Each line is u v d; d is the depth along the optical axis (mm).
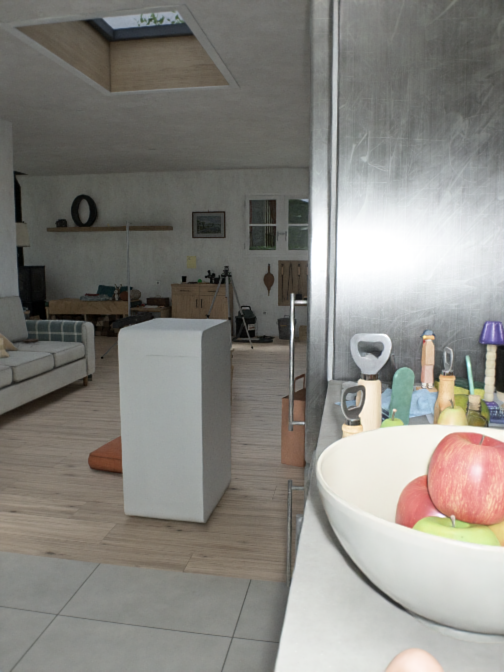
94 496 2819
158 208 8726
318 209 1286
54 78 4081
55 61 3692
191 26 3150
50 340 5175
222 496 2832
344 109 1246
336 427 945
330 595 469
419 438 566
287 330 8284
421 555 344
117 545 2333
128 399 2465
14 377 4034
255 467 3231
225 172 8474
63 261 9117
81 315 8976
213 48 3496
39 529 2461
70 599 1948
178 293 8496
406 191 1247
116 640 1735
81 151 6948
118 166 8127
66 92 4440
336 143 1270
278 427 4001
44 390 4436
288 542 1451
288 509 1439
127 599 1954
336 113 1261
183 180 8599
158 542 2362
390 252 1271
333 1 1227
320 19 1227
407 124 1227
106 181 8810
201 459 2431
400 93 1221
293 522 2550
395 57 1212
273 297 8610
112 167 8212
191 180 8578
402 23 1199
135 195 8761
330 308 1324
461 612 356
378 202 1261
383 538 361
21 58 3645
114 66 4418
